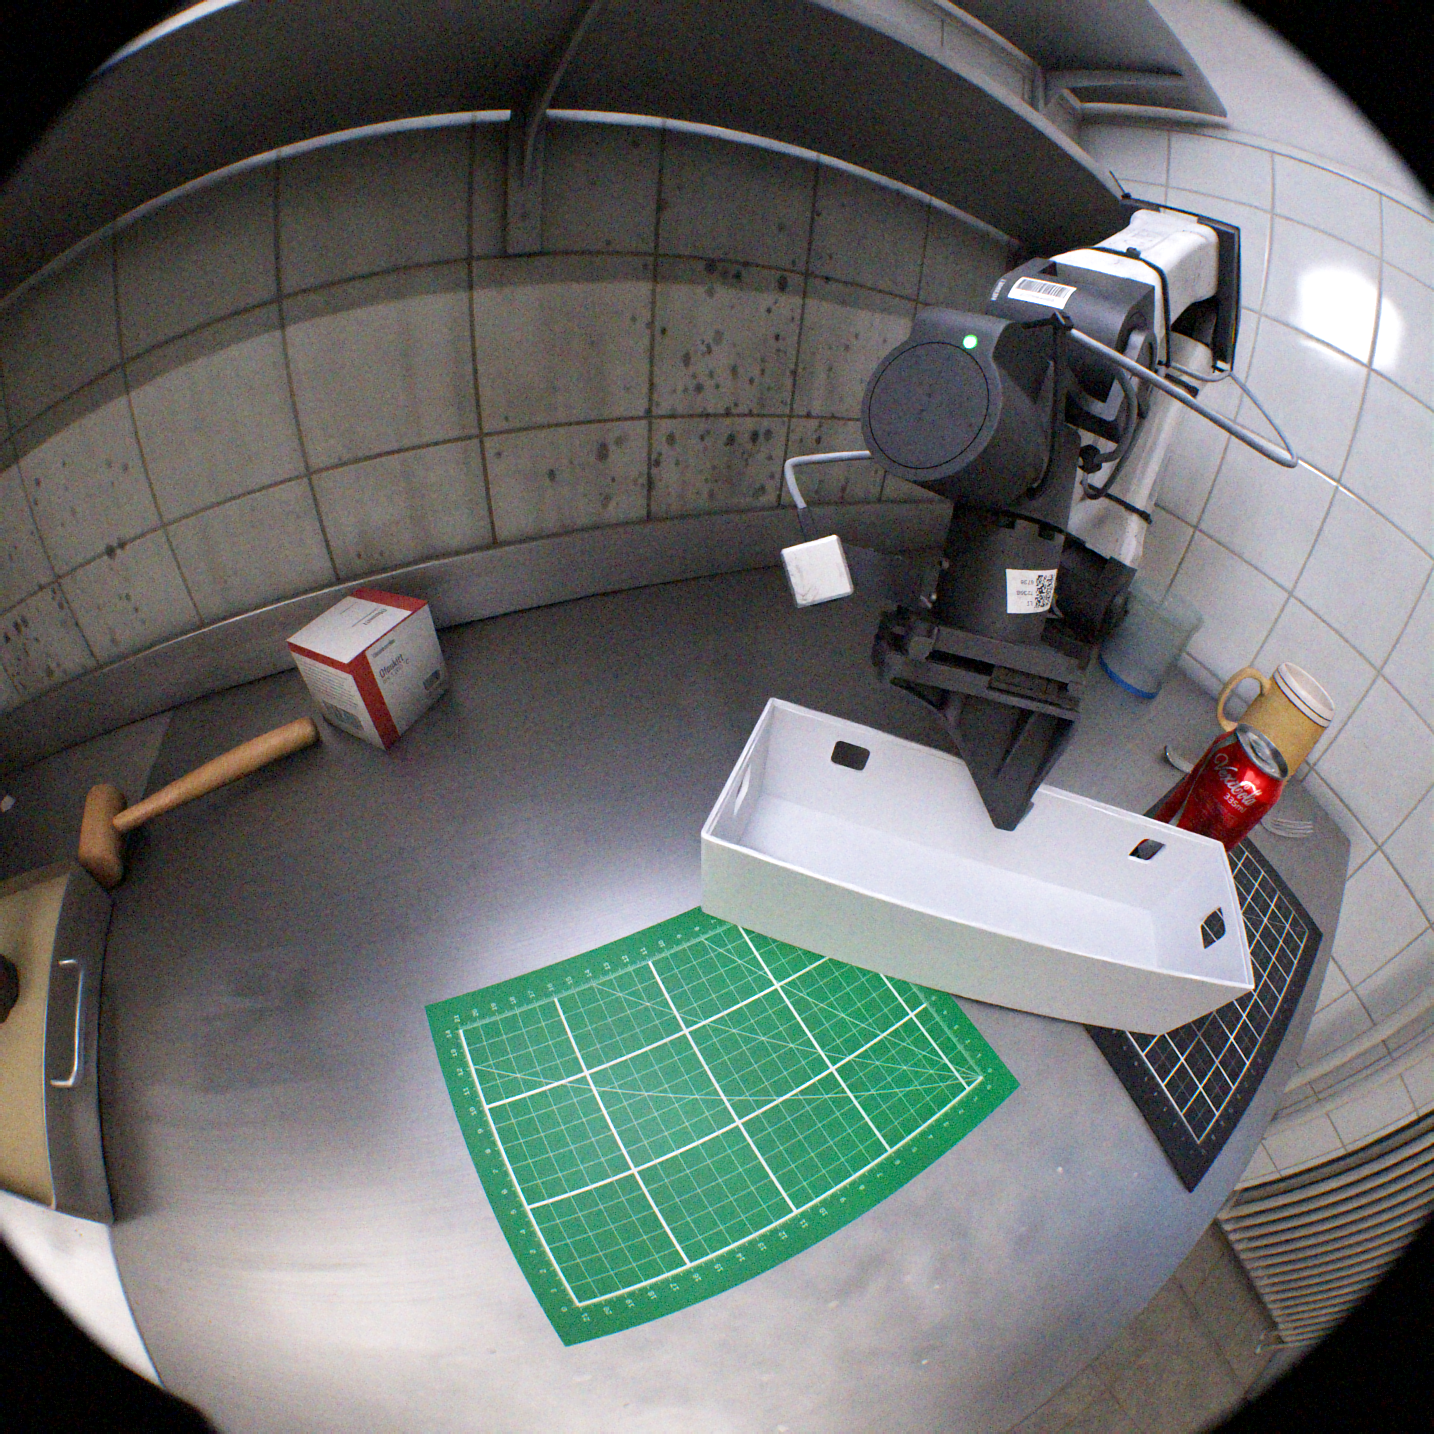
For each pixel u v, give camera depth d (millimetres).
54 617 220
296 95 76
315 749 323
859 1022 217
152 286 140
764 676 419
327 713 334
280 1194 112
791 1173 162
